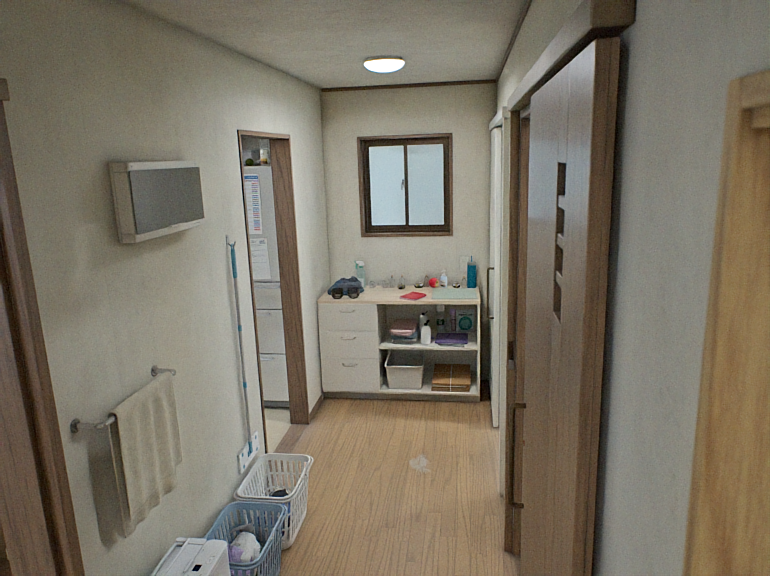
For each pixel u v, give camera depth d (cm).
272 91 331.9
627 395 77.9
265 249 401.9
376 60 303.7
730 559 52.2
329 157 449.7
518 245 235.3
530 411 157.2
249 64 297.0
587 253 83.0
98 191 175.4
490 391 438.1
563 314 102.7
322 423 405.4
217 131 258.9
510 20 231.9
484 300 457.3
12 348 141.3
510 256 238.0
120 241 185.3
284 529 272.0
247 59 294.3
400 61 307.4
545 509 127.0
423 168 449.1
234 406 277.3
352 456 359.4
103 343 177.7
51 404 149.0
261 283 408.4
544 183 127.8
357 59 312.9
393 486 325.4
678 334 59.0
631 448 76.0
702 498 51.3
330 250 466.5
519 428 252.0
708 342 49.5
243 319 288.6
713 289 48.5
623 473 80.0
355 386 436.1
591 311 84.8
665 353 62.9
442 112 429.8
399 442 374.9
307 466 292.5
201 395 243.0
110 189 181.3
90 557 171.4
